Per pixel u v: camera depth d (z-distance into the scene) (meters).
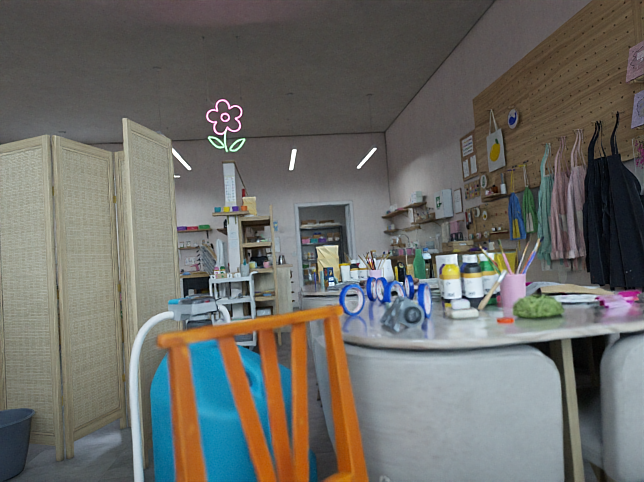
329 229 13.189
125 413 2.754
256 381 1.424
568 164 3.758
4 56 5.253
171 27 4.888
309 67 6.158
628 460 0.974
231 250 5.086
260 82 6.547
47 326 2.374
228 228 5.096
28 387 2.414
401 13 4.944
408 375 0.958
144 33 4.971
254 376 1.430
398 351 0.993
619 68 3.165
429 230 7.288
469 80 5.540
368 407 1.011
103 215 2.723
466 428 0.938
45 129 7.916
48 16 4.517
